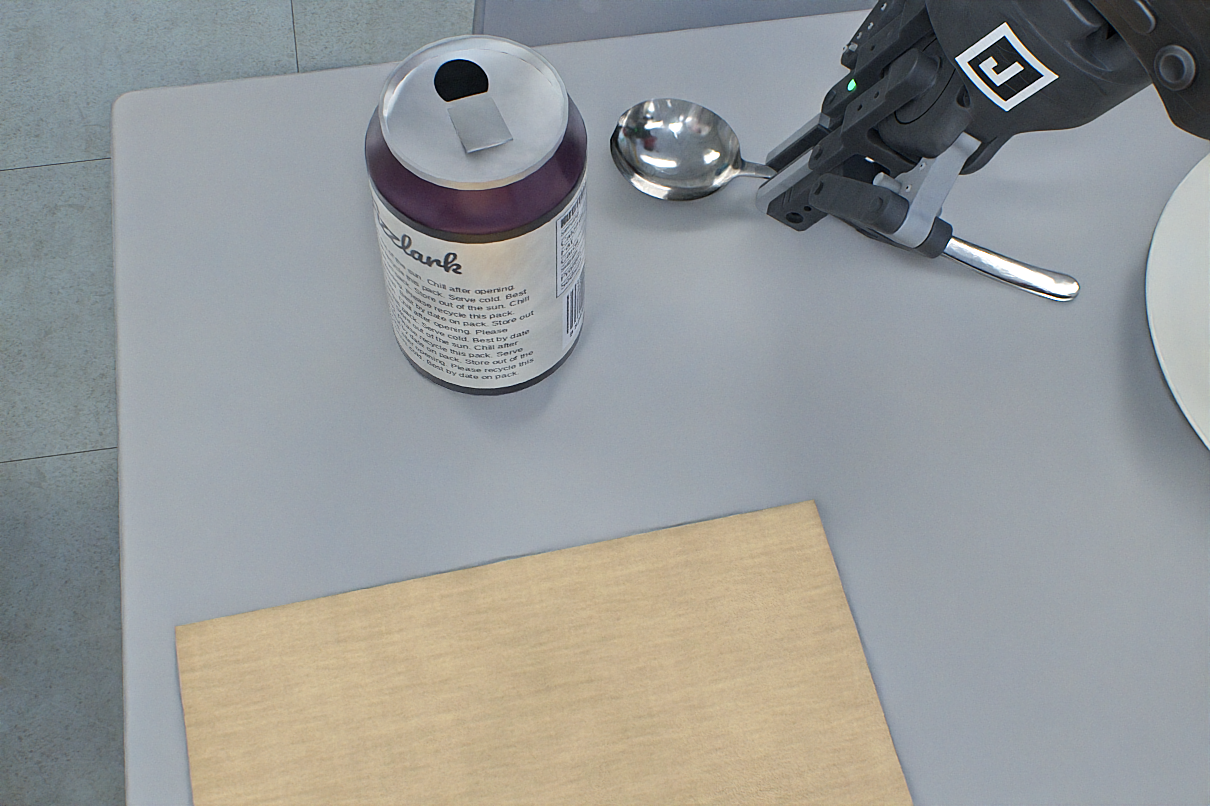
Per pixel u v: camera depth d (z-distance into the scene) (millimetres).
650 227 612
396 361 582
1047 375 584
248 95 639
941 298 599
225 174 621
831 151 557
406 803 500
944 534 552
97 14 1622
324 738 510
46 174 1526
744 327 591
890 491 560
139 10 1626
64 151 1539
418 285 513
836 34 660
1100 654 532
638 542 544
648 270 603
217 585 539
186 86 642
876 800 503
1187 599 542
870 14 578
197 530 548
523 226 483
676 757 509
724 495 558
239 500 554
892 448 568
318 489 556
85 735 1264
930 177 505
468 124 481
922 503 558
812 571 540
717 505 556
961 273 604
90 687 1283
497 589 535
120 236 606
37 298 1459
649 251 607
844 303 597
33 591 1322
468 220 478
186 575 540
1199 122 439
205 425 568
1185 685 528
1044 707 523
